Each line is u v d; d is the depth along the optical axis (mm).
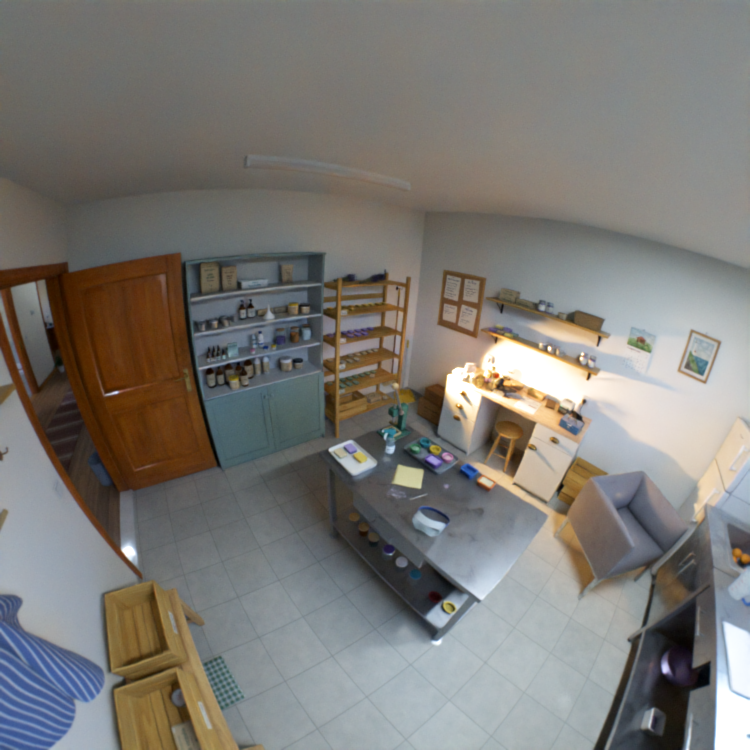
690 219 807
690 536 1113
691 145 357
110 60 233
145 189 1348
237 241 2159
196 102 530
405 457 1694
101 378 1560
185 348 2000
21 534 419
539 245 2393
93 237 1313
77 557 694
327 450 1697
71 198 982
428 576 1543
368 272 3186
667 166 519
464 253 3100
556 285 2373
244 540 1842
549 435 2224
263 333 2638
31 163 442
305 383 2784
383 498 1385
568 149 737
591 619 1201
